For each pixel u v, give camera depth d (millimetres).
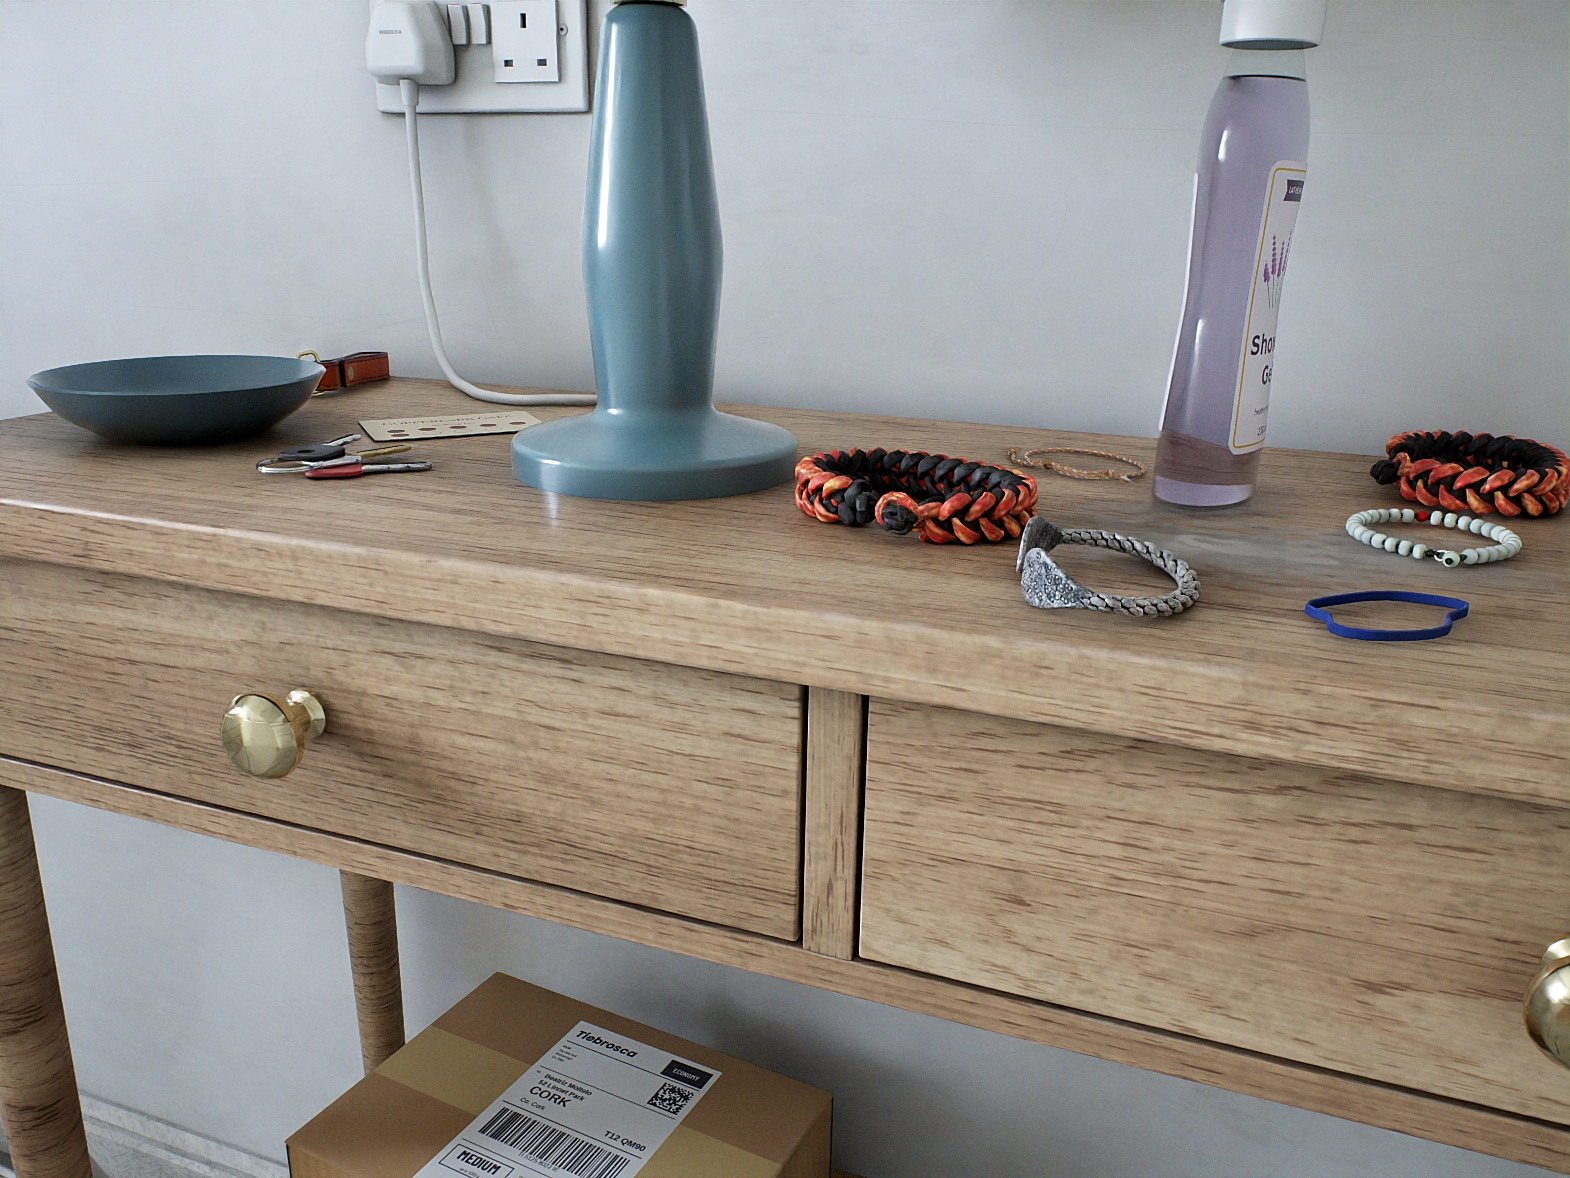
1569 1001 308
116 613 504
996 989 408
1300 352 616
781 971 433
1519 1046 347
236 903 1024
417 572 414
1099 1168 792
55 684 530
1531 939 338
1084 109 620
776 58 668
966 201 653
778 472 515
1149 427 652
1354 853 349
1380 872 347
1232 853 362
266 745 449
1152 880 373
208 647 491
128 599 499
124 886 1071
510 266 763
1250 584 395
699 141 492
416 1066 738
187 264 854
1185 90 601
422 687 456
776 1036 857
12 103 870
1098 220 632
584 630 396
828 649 366
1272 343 477
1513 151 560
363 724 472
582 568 400
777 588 383
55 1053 642
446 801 468
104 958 1110
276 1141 1094
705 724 416
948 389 685
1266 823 355
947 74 639
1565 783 303
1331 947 359
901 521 427
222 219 833
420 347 804
